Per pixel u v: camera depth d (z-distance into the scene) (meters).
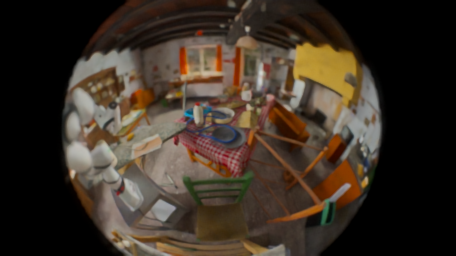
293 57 2.755
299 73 2.353
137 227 0.223
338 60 0.670
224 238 0.421
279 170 1.381
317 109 2.607
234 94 1.755
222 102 1.590
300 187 1.056
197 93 3.633
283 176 1.220
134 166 0.542
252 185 1.220
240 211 0.621
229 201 1.044
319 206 0.228
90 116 0.124
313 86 2.589
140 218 0.272
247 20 0.854
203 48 3.175
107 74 1.059
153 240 0.294
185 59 3.134
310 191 0.325
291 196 0.978
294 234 0.467
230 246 0.444
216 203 1.019
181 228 0.685
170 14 0.784
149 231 0.499
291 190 1.058
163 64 3.105
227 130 0.989
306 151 1.651
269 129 2.291
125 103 1.979
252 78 4.210
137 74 2.675
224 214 0.606
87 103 0.090
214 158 0.803
